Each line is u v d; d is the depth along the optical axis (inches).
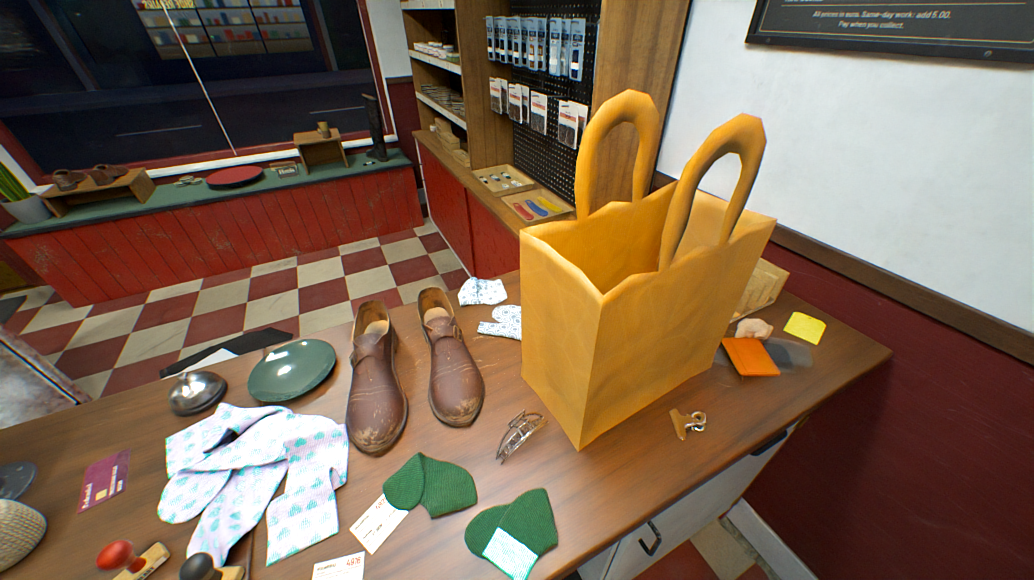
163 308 91.42
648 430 23.96
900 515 32.07
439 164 89.15
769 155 33.12
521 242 20.33
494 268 76.25
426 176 106.76
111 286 92.92
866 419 32.27
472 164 74.76
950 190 23.84
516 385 27.01
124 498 21.28
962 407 26.37
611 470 21.97
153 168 100.88
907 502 31.28
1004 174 21.71
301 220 104.76
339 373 28.24
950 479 28.20
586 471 21.95
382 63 107.77
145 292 96.83
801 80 29.33
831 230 30.49
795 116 30.42
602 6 31.57
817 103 28.83
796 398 25.64
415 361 29.04
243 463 21.96
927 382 27.73
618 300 16.54
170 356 78.57
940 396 27.29
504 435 22.53
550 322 21.23
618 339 18.86
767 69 31.26
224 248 99.78
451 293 35.82
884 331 29.22
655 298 18.45
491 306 34.15
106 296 93.59
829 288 31.87
